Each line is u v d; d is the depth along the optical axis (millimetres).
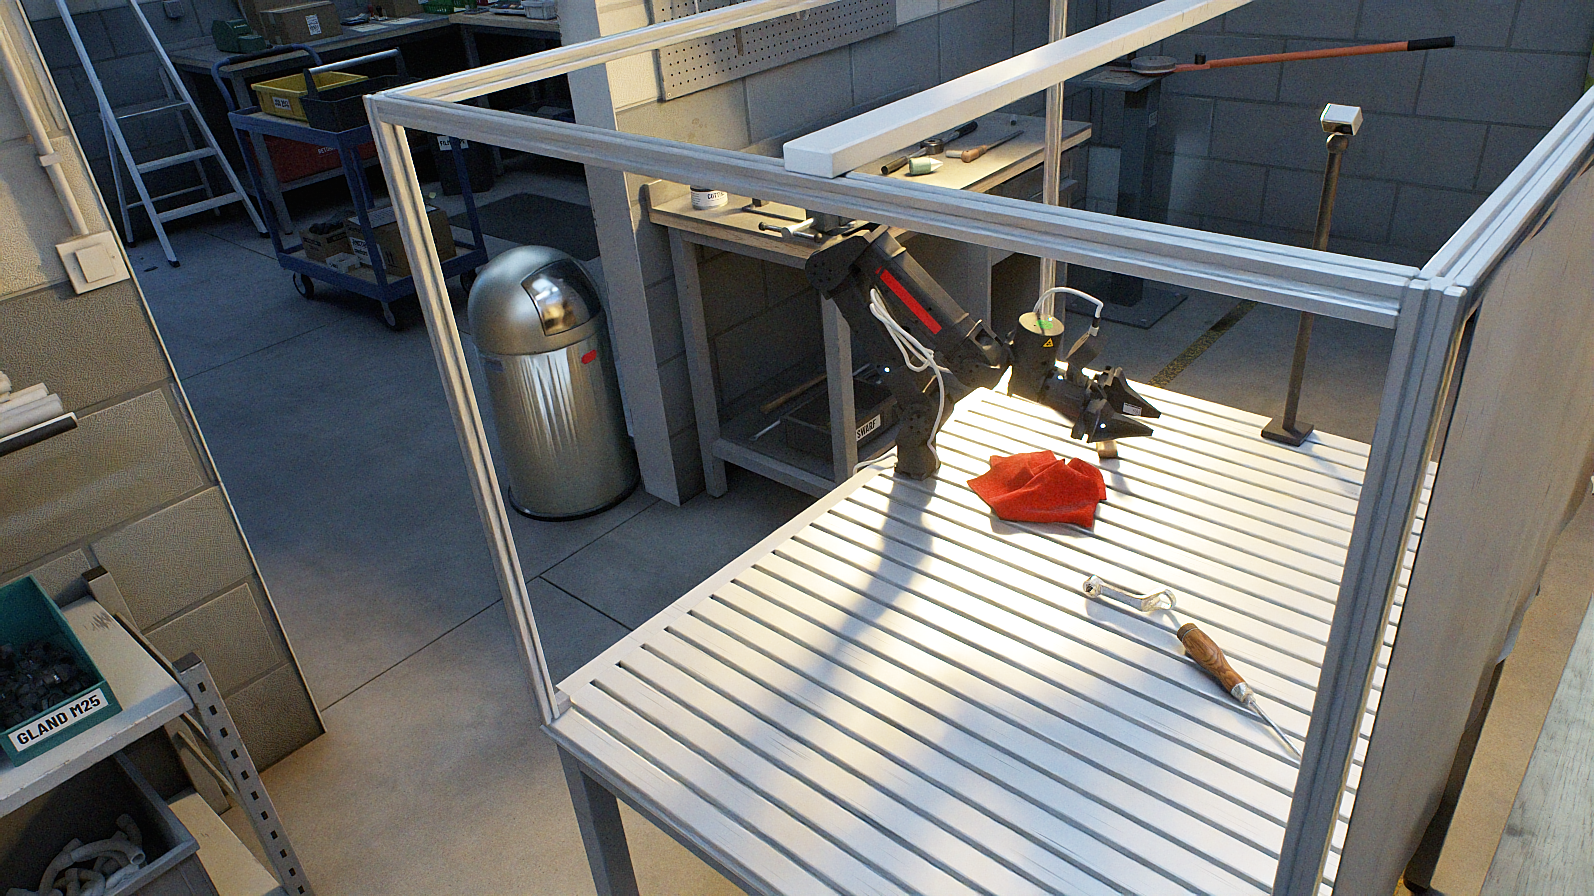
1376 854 682
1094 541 1476
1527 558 1025
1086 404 1463
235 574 2166
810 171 599
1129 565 1425
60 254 1772
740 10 1158
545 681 1229
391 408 3812
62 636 1847
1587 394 1026
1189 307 4024
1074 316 4034
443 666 2596
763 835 1100
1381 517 470
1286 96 3818
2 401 1693
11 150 1691
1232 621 1315
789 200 619
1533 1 3244
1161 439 1692
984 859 1049
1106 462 1645
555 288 2826
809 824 1111
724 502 3122
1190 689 1229
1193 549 1444
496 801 2219
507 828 2156
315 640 2719
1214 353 3689
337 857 2127
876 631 1350
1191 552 1446
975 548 1484
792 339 3302
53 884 1984
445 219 4471
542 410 2928
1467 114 3482
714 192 2633
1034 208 528
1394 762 618
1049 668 1269
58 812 1997
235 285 5045
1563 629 2410
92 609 1918
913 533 1525
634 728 1237
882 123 626
